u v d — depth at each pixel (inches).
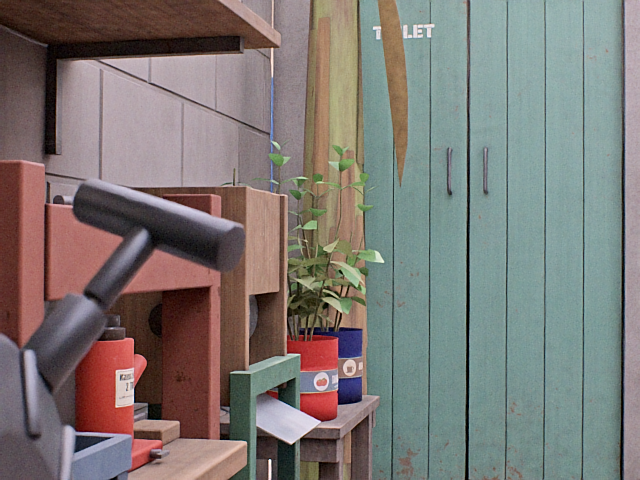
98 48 69.76
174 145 95.01
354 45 112.61
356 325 111.21
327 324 97.76
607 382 120.72
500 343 123.49
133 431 51.06
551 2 122.62
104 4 59.02
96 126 78.63
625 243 118.62
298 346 84.71
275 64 127.93
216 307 62.94
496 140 123.87
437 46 125.54
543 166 122.62
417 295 125.73
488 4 124.25
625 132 118.75
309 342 84.78
